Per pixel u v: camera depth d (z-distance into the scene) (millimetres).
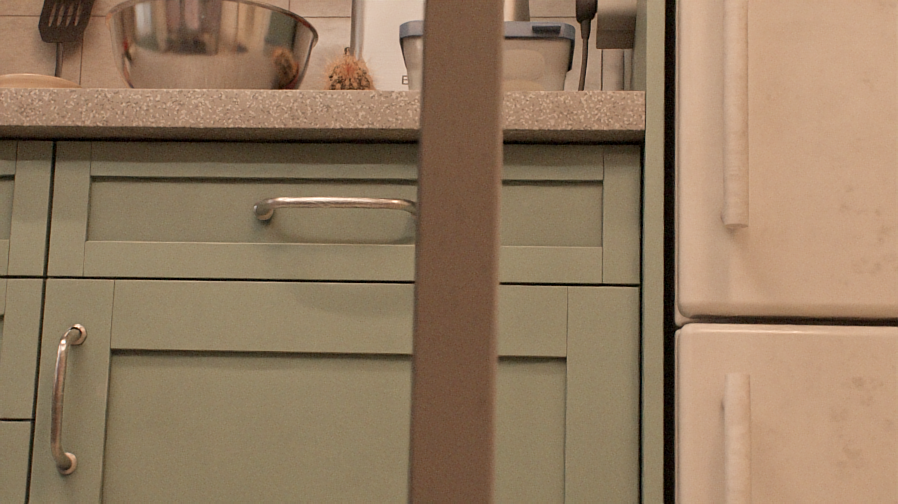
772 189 1356
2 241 1509
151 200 1513
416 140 1497
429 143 575
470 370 559
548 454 1437
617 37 1776
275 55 1574
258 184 1507
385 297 1469
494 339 561
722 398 1325
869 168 1353
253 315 1476
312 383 1467
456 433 555
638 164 1472
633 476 1420
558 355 1445
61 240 1504
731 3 1328
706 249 1351
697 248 1352
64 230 1506
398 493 1442
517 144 1486
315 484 1450
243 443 1462
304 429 1460
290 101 1469
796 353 1329
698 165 1365
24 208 1513
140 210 1512
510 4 1726
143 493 1461
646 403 1391
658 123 1437
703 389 1330
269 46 1566
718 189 1360
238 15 1545
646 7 1460
